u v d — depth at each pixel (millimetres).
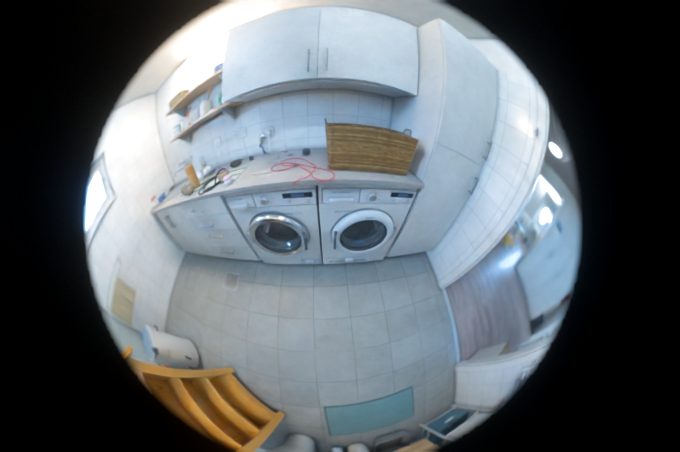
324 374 554
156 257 547
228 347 560
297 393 385
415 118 564
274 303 974
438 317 805
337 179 614
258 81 357
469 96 193
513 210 270
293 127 882
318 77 408
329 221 864
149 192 430
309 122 867
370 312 949
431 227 956
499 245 1291
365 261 1289
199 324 598
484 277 956
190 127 455
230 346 576
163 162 569
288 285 1111
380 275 1196
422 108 464
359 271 1233
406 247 1135
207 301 819
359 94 698
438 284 1047
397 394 321
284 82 414
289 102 716
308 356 669
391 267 1252
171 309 511
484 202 548
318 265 1273
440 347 570
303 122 862
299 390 413
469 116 290
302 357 657
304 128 901
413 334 748
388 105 751
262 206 734
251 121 765
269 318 869
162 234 708
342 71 383
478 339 414
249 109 679
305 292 1076
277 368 546
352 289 1106
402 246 1114
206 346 459
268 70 317
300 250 995
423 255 1333
